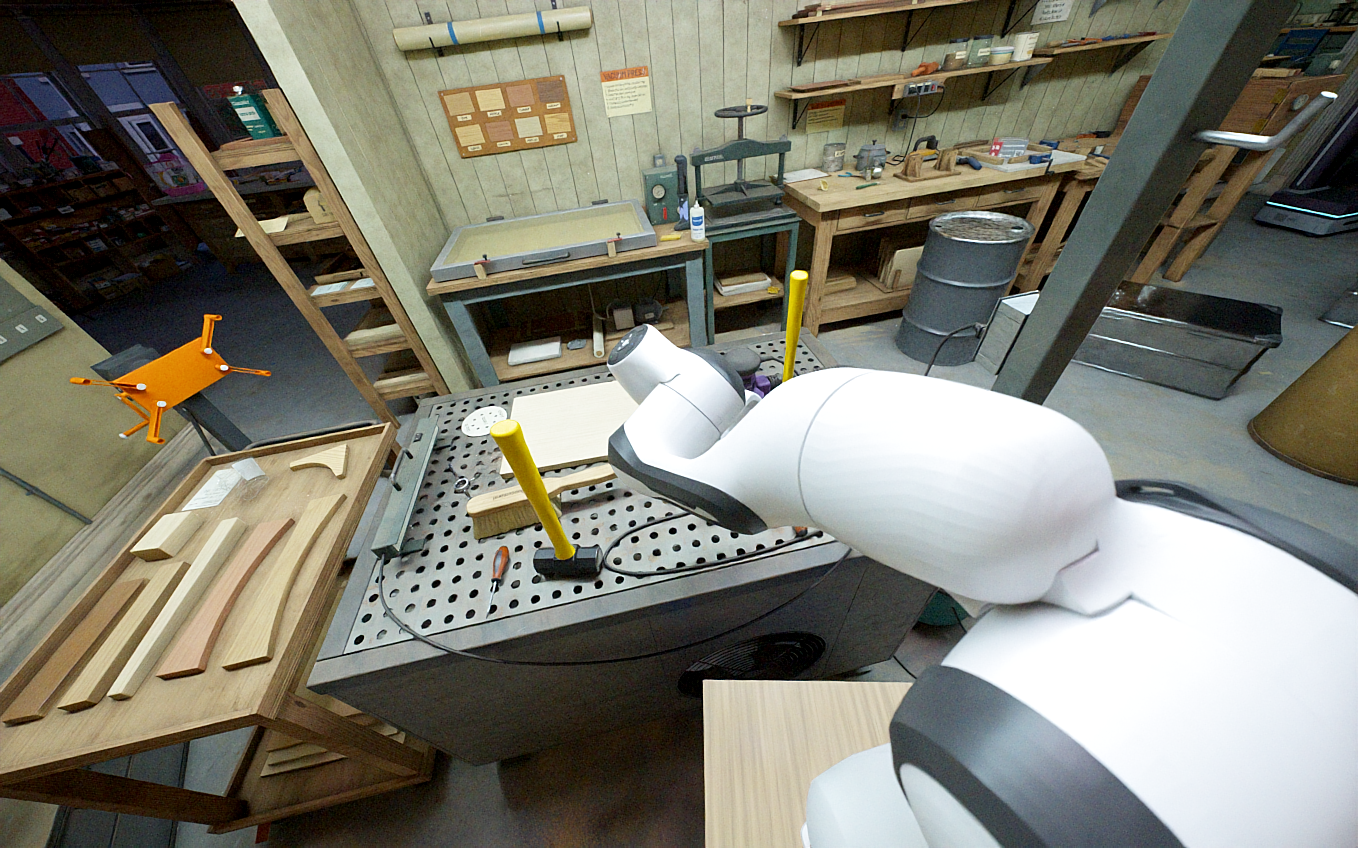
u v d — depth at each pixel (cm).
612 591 79.5
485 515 88.3
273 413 286.2
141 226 518.2
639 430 46.0
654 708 116.0
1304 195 330.0
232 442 191.4
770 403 29.5
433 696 84.6
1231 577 16.1
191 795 105.7
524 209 263.5
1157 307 219.1
